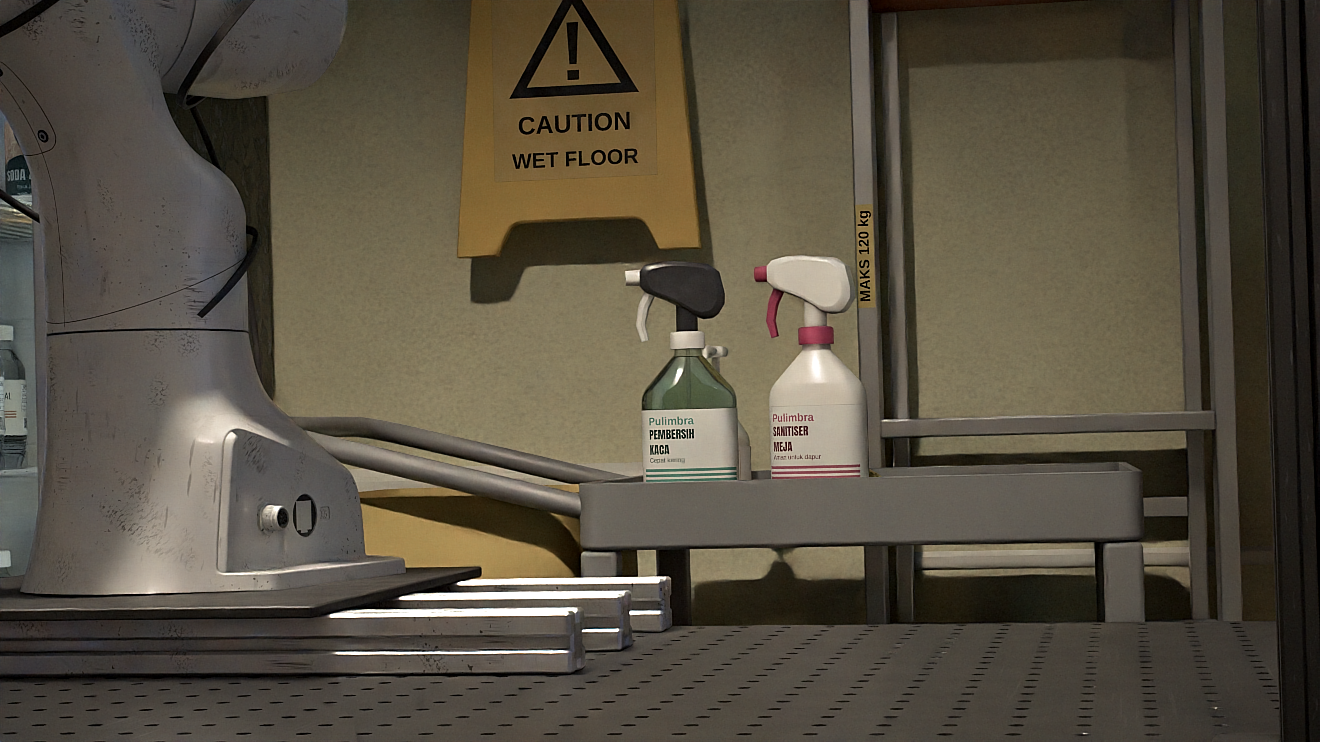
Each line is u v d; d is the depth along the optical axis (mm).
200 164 1222
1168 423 2541
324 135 2849
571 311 2790
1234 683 972
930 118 2718
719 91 2763
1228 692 941
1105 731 834
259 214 2803
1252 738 722
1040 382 2690
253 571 1206
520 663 1081
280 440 1252
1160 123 2671
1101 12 2685
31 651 1139
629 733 864
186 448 1200
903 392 2675
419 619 1092
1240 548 2536
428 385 2820
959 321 2708
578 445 2786
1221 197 2545
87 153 1197
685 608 2576
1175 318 2664
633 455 2774
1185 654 1096
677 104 2703
